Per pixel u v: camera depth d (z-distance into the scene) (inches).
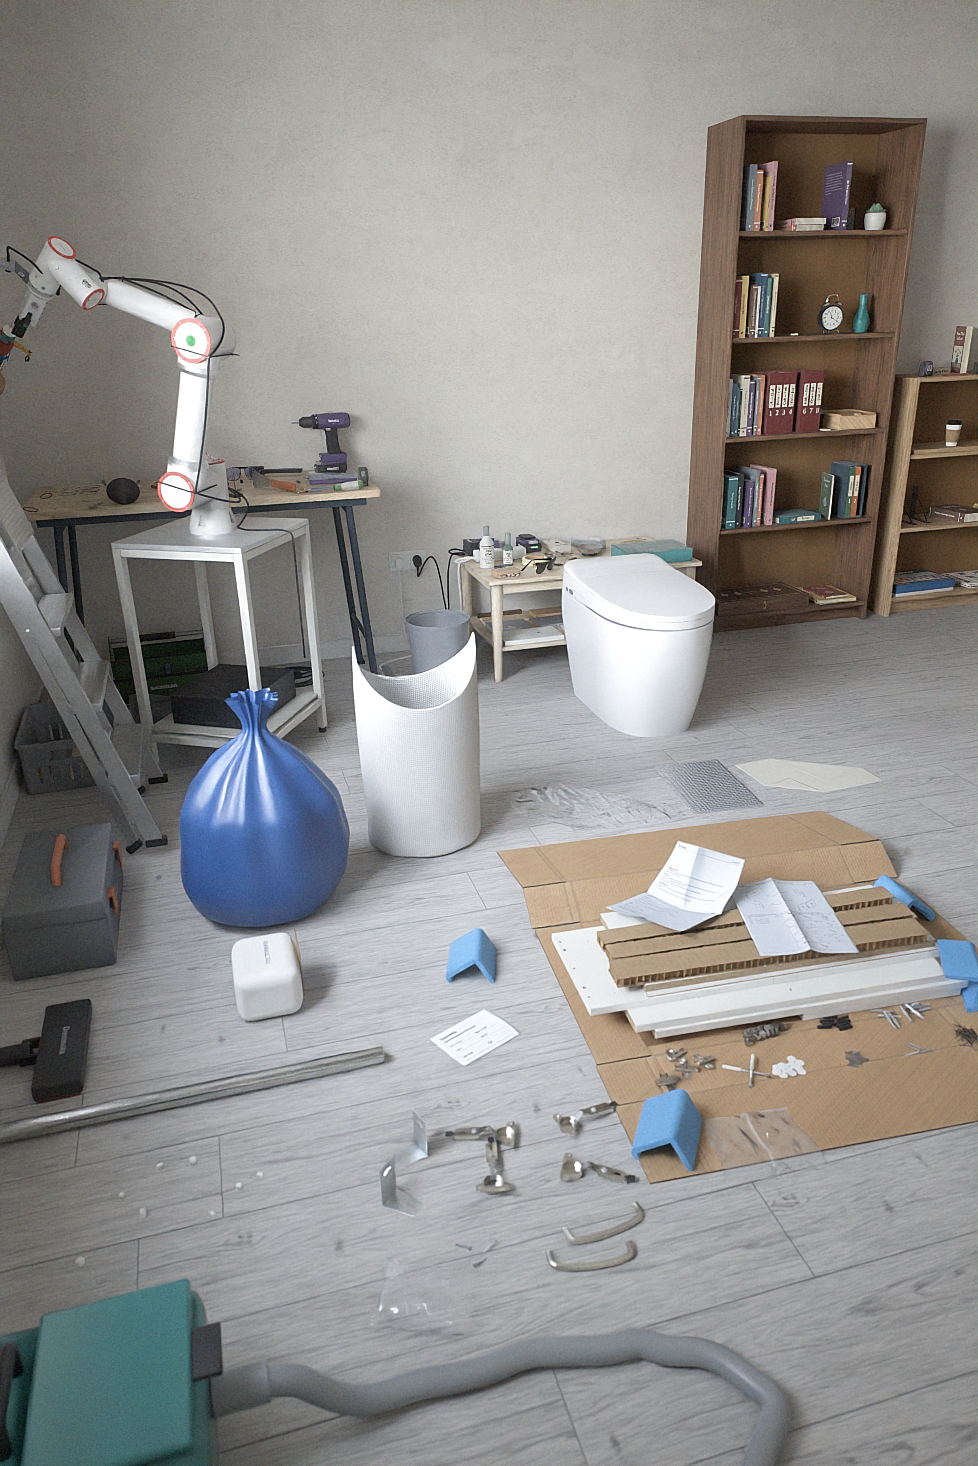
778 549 191.27
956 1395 55.45
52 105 137.27
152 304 117.52
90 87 137.71
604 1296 61.30
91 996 89.48
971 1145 71.56
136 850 112.72
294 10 140.91
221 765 94.52
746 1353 57.83
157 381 152.64
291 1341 59.13
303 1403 55.79
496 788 126.25
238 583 119.46
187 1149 72.83
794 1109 74.76
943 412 190.48
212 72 140.84
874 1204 67.08
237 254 149.55
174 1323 50.95
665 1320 59.79
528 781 127.90
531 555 166.14
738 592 186.45
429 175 152.82
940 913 98.44
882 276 171.99
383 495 167.98
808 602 187.96
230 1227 66.55
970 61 169.14
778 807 119.76
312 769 98.34
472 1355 58.07
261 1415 55.25
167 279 148.23
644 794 123.75
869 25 162.65
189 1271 63.59
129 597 124.70
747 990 84.14
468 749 108.69
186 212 145.90
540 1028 84.05
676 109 159.12
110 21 135.78
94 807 123.98
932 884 103.32
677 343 172.47
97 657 119.00
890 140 166.21
